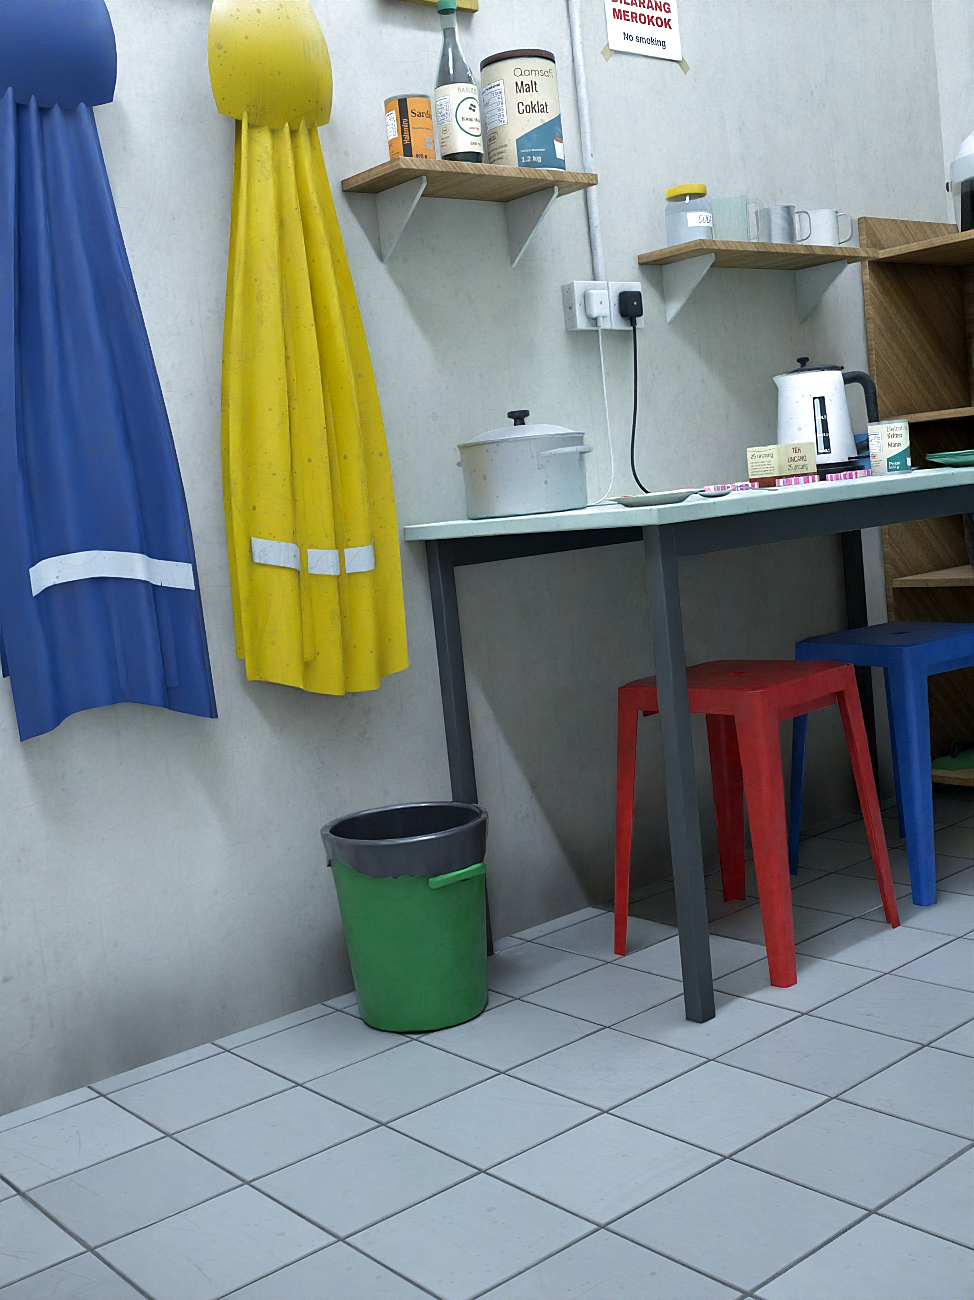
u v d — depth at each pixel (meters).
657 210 2.747
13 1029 1.967
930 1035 1.916
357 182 2.248
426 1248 1.501
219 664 2.162
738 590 2.916
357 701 2.324
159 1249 1.552
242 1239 1.557
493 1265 1.454
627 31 2.684
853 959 2.241
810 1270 1.384
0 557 1.896
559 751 2.609
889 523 2.319
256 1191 1.667
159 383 2.040
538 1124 1.771
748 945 2.358
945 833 2.919
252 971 2.208
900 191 3.252
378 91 2.328
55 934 2.004
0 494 1.883
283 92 2.108
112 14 2.031
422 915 2.081
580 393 2.626
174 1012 2.124
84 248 1.938
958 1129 1.641
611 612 2.687
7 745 1.956
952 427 3.347
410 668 2.391
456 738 2.386
